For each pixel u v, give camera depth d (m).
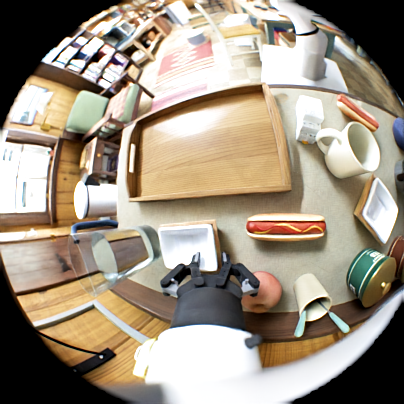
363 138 0.115
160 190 0.316
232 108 0.257
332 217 0.199
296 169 0.226
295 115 0.220
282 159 0.203
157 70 1.557
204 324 0.084
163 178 0.313
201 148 0.281
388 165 0.124
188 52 1.358
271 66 0.350
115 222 0.315
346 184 0.186
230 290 0.150
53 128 0.794
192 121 0.289
